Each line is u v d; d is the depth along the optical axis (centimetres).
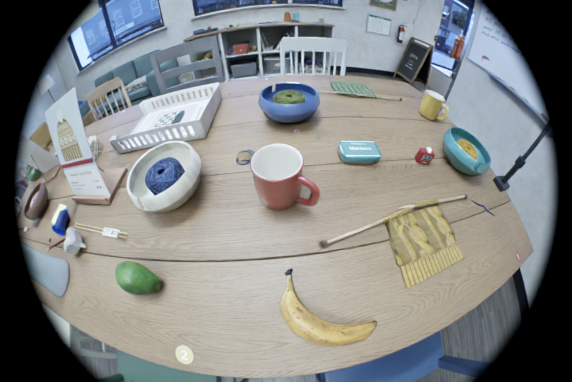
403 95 65.5
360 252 28.5
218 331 21.3
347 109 55.0
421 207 32.9
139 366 30.4
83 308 18.6
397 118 53.2
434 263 25.4
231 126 50.2
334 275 26.5
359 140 41.8
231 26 193.2
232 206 34.4
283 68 97.5
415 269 25.3
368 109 55.6
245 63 249.3
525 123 57.7
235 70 231.6
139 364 30.9
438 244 27.1
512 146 75.6
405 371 31.1
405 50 236.9
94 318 18.2
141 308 21.9
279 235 30.8
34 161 32.9
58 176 43.6
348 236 30.3
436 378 46.1
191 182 30.9
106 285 23.1
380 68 273.8
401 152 42.9
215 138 47.2
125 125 58.6
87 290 21.3
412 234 29.2
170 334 20.0
